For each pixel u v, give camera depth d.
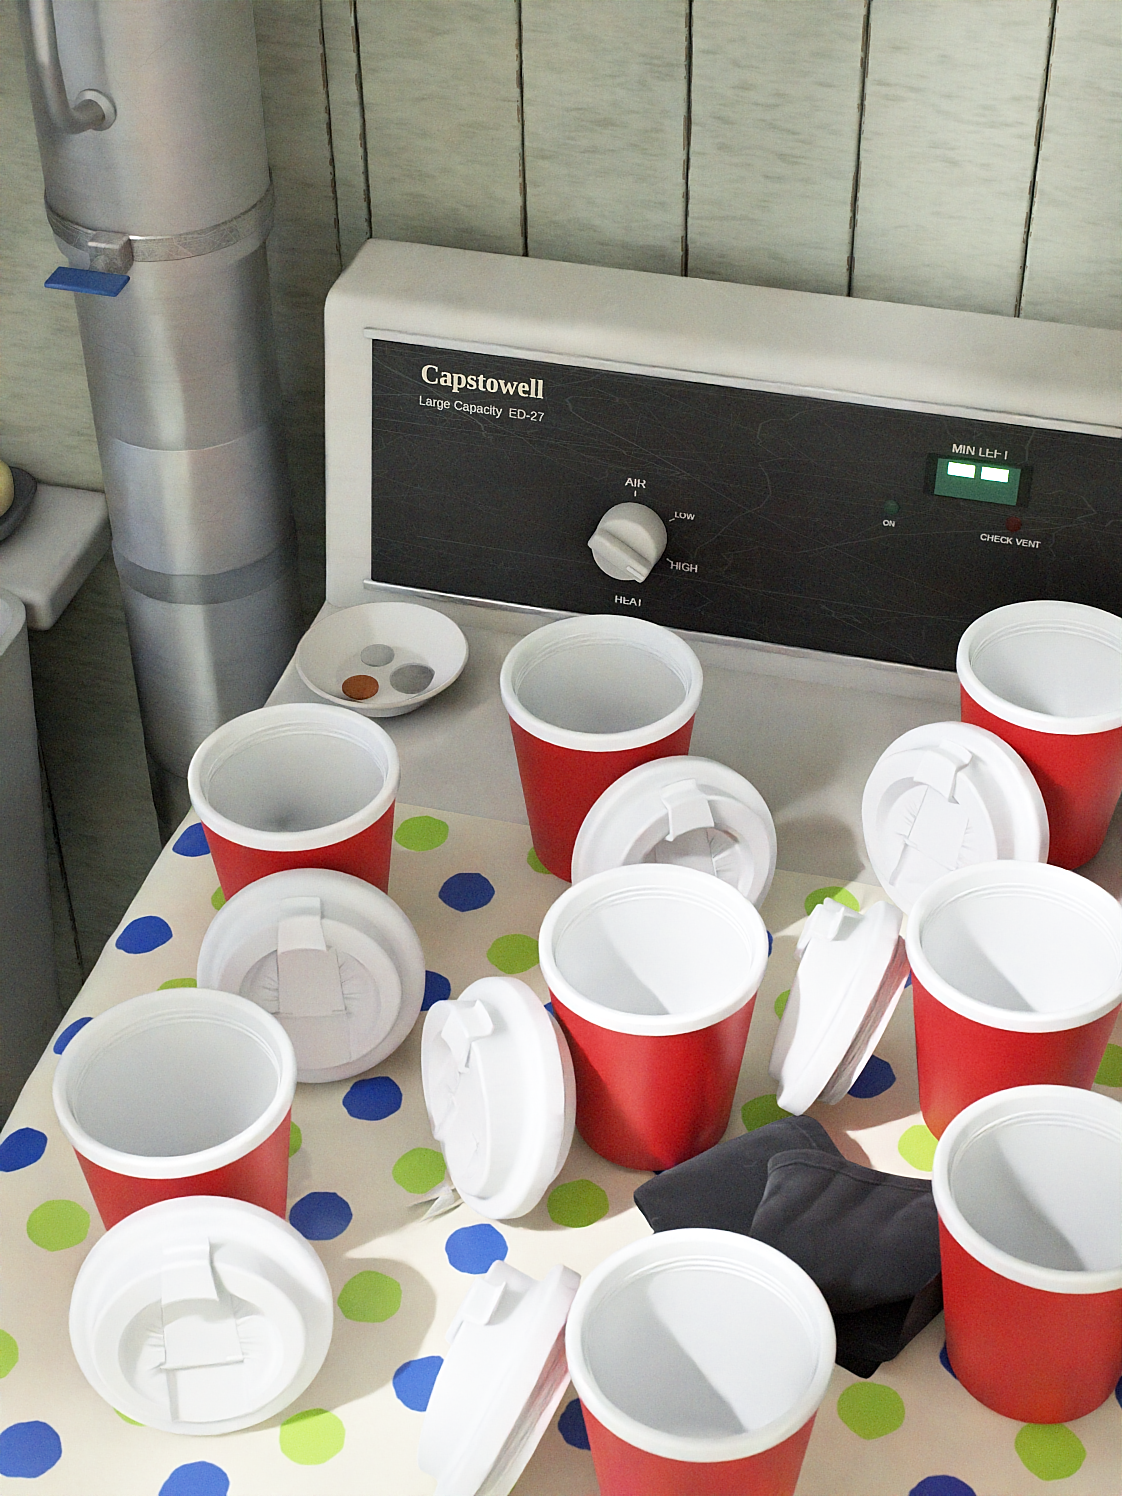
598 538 1.262
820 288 1.331
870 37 1.237
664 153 1.306
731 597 1.293
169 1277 0.900
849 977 1.020
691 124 1.292
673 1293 0.906
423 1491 0.937
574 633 1.173
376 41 1.312
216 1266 0.904
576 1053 1.013
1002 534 1.237
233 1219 0.922
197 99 1.205
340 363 1.295
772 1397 0.914
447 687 1.307
